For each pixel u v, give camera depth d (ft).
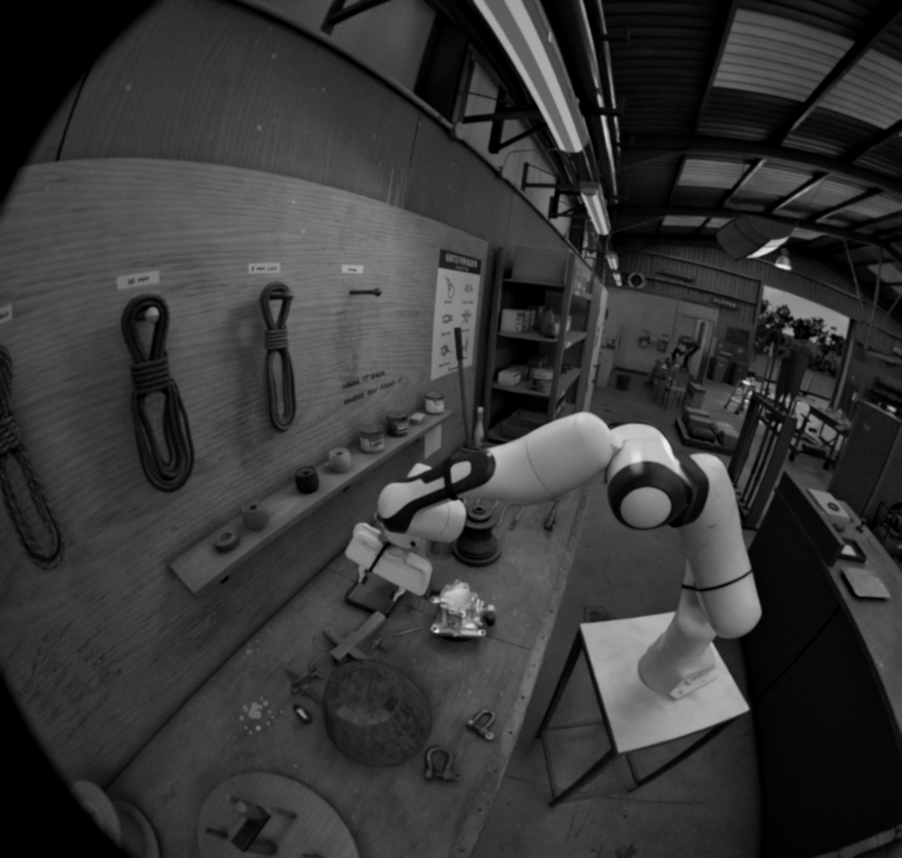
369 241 2.764
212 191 1.141
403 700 1.691
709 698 2.094
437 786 1.453
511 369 7.309
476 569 3.535
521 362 9.165
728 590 1.661
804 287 31.938
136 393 0.998
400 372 3.929
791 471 14.828
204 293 1.402
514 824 2.653
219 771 0.933
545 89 2.368
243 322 1.779
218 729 1.219
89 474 0.809
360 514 3.670
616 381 27.973
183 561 1.446
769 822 1.985
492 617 2.734
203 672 1.510
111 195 0.512
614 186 8.157
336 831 0.882
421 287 3.865
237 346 1.786
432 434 5.082
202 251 1.273
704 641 1.970
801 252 30.116
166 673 1.160
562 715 4.411
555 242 9.759
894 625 2.490
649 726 1.911
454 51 2.809
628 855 2.155
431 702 2.070
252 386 2.001
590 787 3.235
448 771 1.525
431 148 3.110
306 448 2.696
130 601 1.016
